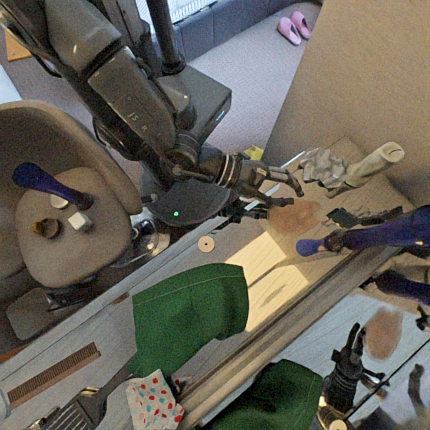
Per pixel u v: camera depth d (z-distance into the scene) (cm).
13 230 63.7
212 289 42.4
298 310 40.8
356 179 47.2
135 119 26.7
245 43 162.4
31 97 151.6
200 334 40.3
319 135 64.3
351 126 53.5
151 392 38.7
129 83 24.3
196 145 33.5
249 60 158.7
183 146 31.0
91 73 23.0
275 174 35.6
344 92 49.8
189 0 118.0
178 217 106.1
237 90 152.6
